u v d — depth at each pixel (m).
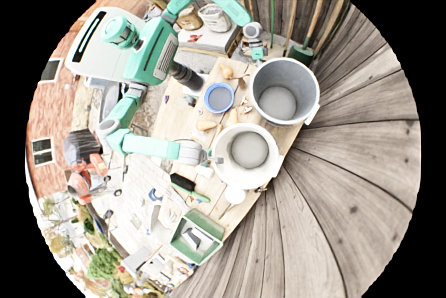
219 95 0.672
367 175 0.144
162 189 2.030
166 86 1.701
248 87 0.622
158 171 1.988
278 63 0.372
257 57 0.455
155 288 3.154
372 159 0.142
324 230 0.189
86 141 2.289
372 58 0.134
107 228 2.840
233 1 0.263
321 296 0.074
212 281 0.561
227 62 0.630
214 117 0.707
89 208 4.053
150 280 3.075
